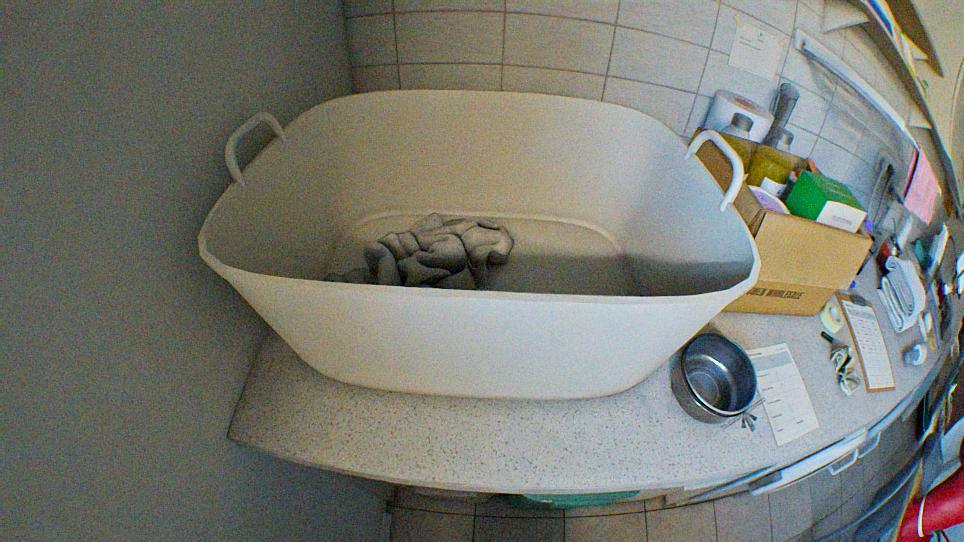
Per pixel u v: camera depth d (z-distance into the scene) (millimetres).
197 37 221
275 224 368
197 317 289
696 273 338
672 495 962
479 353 274
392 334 255
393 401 371
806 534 736
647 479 310
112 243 175
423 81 619
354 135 482
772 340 424
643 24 499
